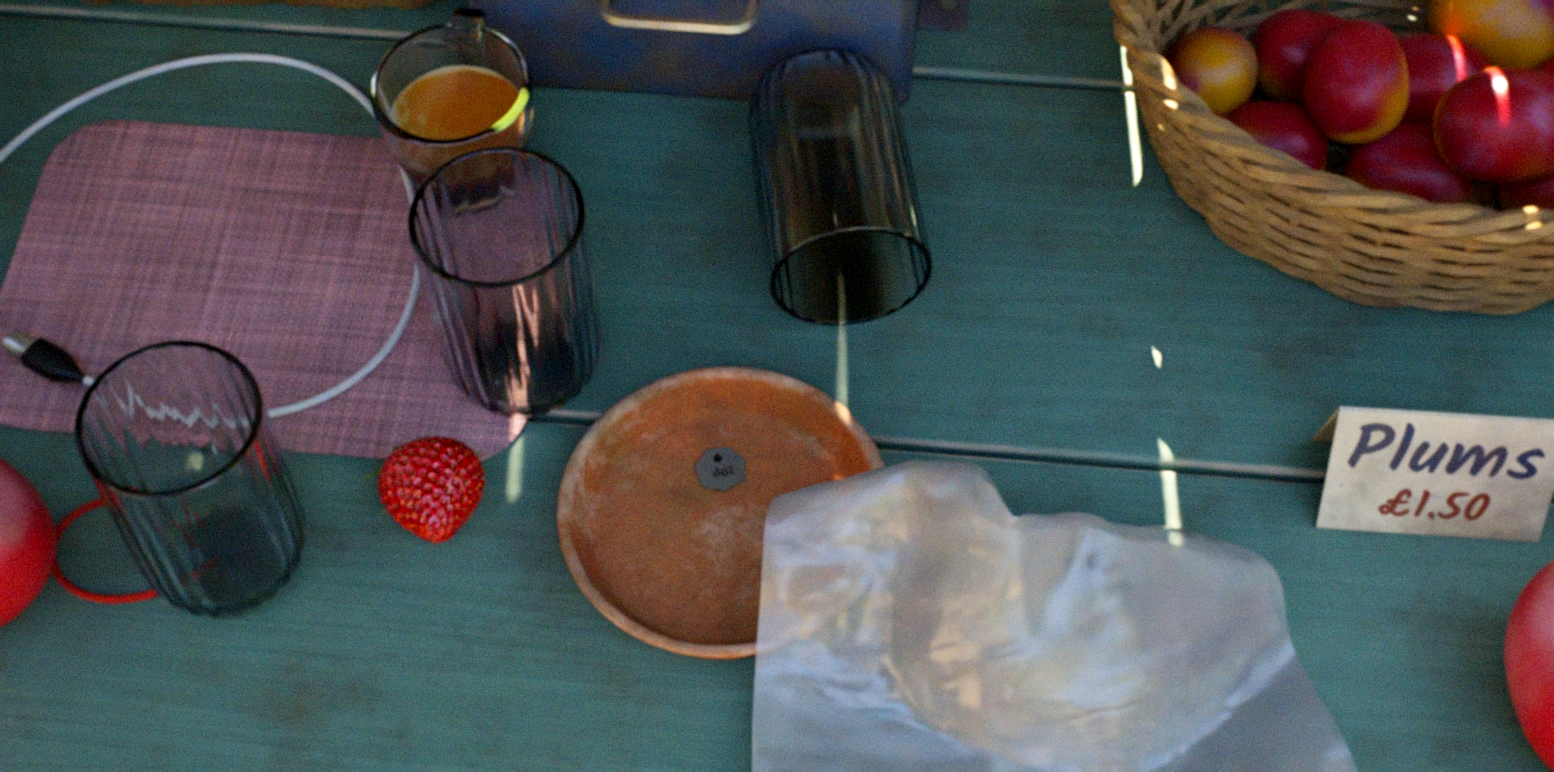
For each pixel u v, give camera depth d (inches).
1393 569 35.55
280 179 39.79
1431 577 35.46
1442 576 35.47
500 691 34.68
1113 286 38.44
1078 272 38.60
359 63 41.26
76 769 34.12
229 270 38.79
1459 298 37.06
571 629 35.22
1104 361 37.65
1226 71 38.17
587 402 37.38
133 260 38.93
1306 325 37.97
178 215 39.42
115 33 41.72
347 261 38.85
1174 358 37.66
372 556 35.94
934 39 41.35
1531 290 36.81
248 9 41.98
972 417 37.12
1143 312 38.15
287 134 40.32
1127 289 38.40
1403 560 35.63
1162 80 36.06
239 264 38.85
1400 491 35.37
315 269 38.77
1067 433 36.94
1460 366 37.50
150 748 34.28
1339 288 38.00
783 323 38.15
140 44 41.57
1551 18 38.92
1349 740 34.05
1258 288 38.37
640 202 39.52
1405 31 41.02
